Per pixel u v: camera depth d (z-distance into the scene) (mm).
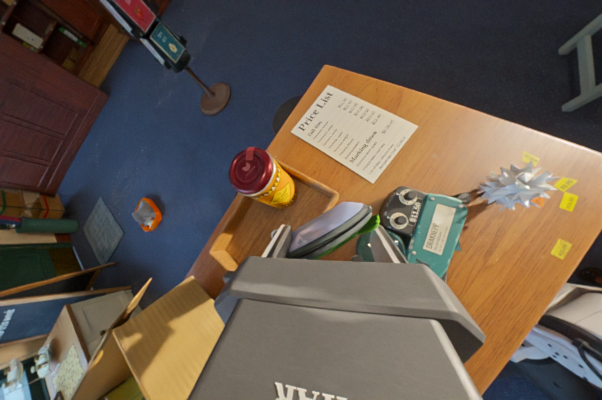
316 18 1386
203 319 233
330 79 345
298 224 310
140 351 191
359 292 60
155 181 1673
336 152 315
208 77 1689
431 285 58
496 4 967
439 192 254
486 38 957
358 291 61
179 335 212
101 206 1918
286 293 64
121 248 1682
